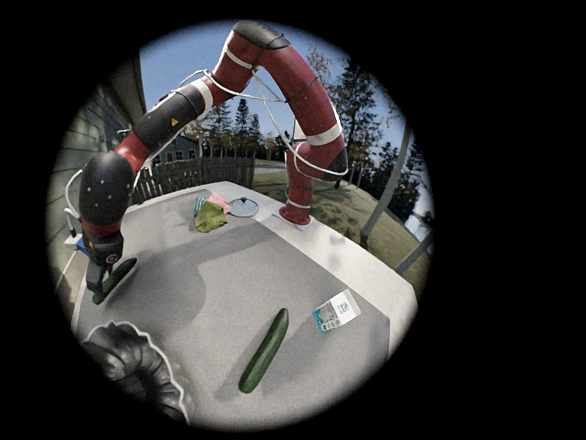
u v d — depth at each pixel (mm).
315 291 251
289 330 178
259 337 172
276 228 514
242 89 191
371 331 102
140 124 131
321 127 157
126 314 154
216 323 196
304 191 465
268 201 791
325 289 250
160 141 187
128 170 106
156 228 472
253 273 315
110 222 103
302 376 89
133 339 107
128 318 148
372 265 284
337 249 390
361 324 132
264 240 438
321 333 155
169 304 214
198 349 142
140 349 102
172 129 184
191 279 285
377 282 214
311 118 152
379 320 111
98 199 74
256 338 171
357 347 92
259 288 275
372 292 193
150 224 498
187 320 190
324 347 126
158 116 140
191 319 194
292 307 224
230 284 283
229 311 222
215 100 192
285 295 254
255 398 67
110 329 73
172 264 312
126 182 107
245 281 292
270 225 533
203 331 176
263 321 202
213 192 921
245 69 114
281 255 373
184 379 73
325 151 202
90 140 306
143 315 170
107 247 99
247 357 138
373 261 300
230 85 163
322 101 112
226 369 115
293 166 396
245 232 475
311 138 200
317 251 388
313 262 340
